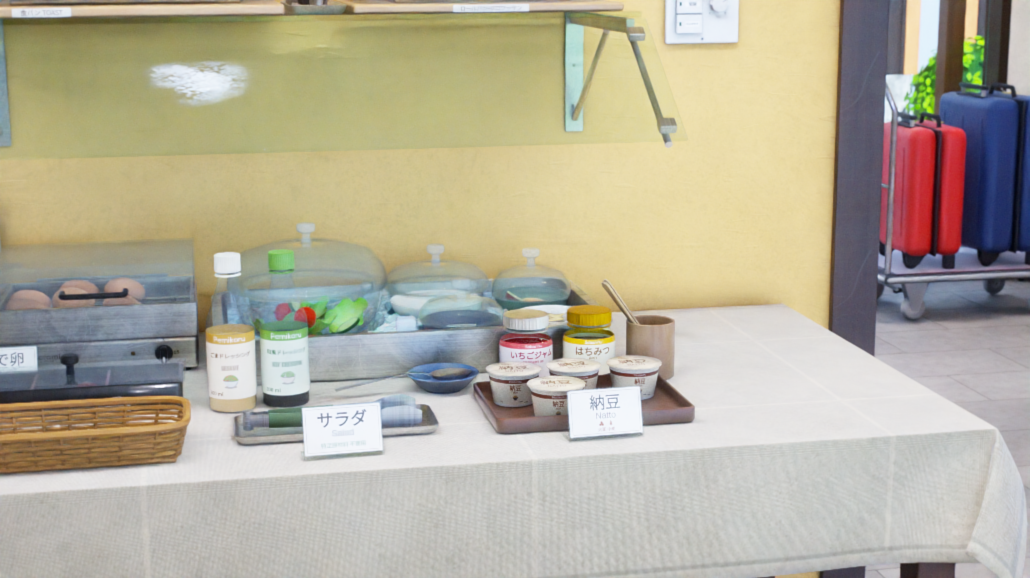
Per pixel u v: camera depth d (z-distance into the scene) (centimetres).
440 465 173.0
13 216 230.2
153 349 210.9
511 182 243.6
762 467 180.5
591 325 204.4
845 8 247.0
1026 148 580.0
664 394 198.7
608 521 178.3
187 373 212.1
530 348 202.2
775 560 183.3
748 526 181.6
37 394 191.2
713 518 180.7
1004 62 643.4
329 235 239.7
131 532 167.9
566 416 184.7
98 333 209.1
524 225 245.3
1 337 206.7
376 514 172.8
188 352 211.9
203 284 237.5
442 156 240.7
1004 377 508.1
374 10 205.2
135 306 209.3
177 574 169.7
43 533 166.0
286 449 179.0
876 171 253.4
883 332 569.5
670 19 242.4
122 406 182.8
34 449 169.8
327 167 237.6
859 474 183.2
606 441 181.4
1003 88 645.6
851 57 248.7
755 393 200.9
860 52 248.9
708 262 252.4
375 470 171.7
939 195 578.5
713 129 248.2
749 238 252.9
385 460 174.9
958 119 596.9
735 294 254.4
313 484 170.7
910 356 535.3
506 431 183.6
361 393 201.9
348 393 201.9
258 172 235.8
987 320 587.3
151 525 168.1
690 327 236.8
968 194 592.7
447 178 241.5
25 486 166.9
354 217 239.9
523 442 181.2
